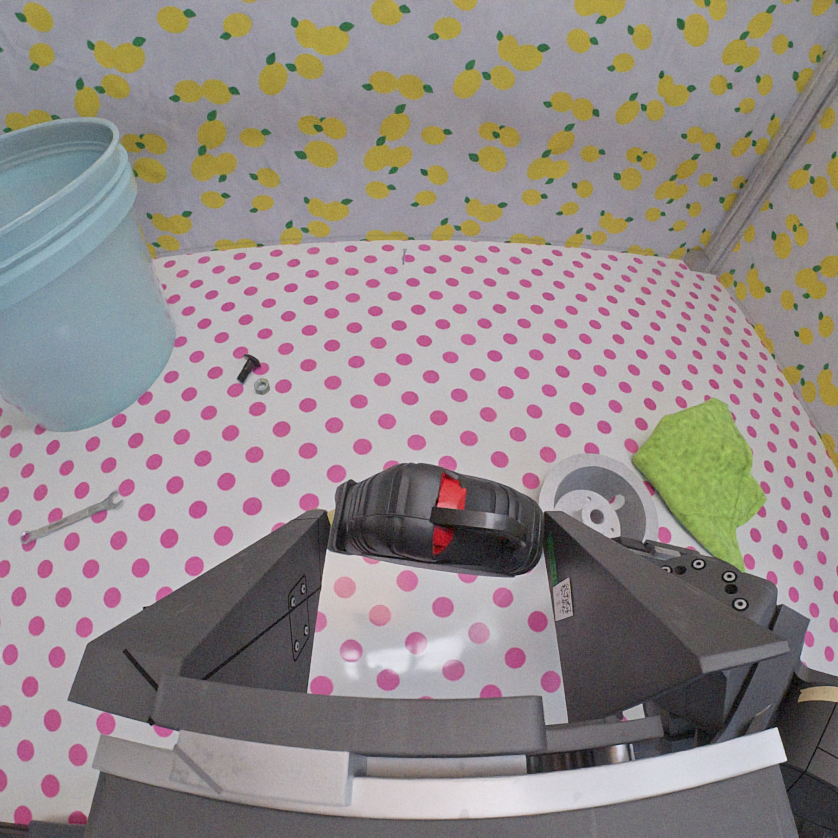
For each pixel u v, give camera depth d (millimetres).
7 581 340
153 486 428
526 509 128
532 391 563
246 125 481
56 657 315
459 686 368
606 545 108
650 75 479
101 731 291
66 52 327
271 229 637
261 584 85
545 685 376
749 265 719
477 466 495
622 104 521
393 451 492
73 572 362
